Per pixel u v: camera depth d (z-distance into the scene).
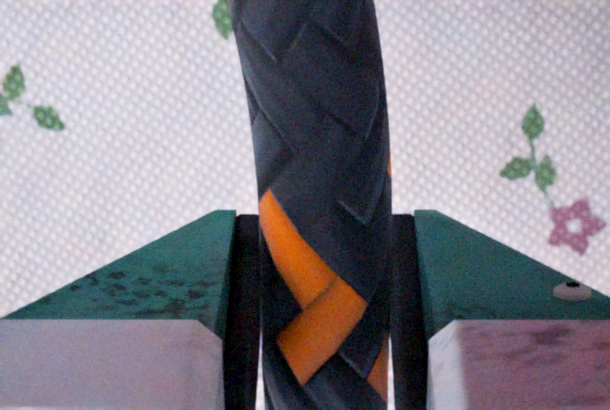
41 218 0.217
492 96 0.212
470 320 0.097
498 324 0.096
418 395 0.111
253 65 0.112
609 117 0.214
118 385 0.092
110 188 0.216
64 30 0.210
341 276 0.120
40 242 0.218
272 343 0.126
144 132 0.214
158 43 0.210
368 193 0.118
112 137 0.214
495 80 0.212
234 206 0.217
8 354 0.094
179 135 0.214
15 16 0.210
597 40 0.211
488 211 0.217
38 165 0.215
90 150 0.215
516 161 0.215
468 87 0.212
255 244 0.128
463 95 0.212
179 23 0.209
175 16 0.209
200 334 0.096
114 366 0.093
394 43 0.210
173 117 0.213
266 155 0.116
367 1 0.112
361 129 0.114
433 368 0.095
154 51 0.211
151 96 0.212
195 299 0.111
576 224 0.218
